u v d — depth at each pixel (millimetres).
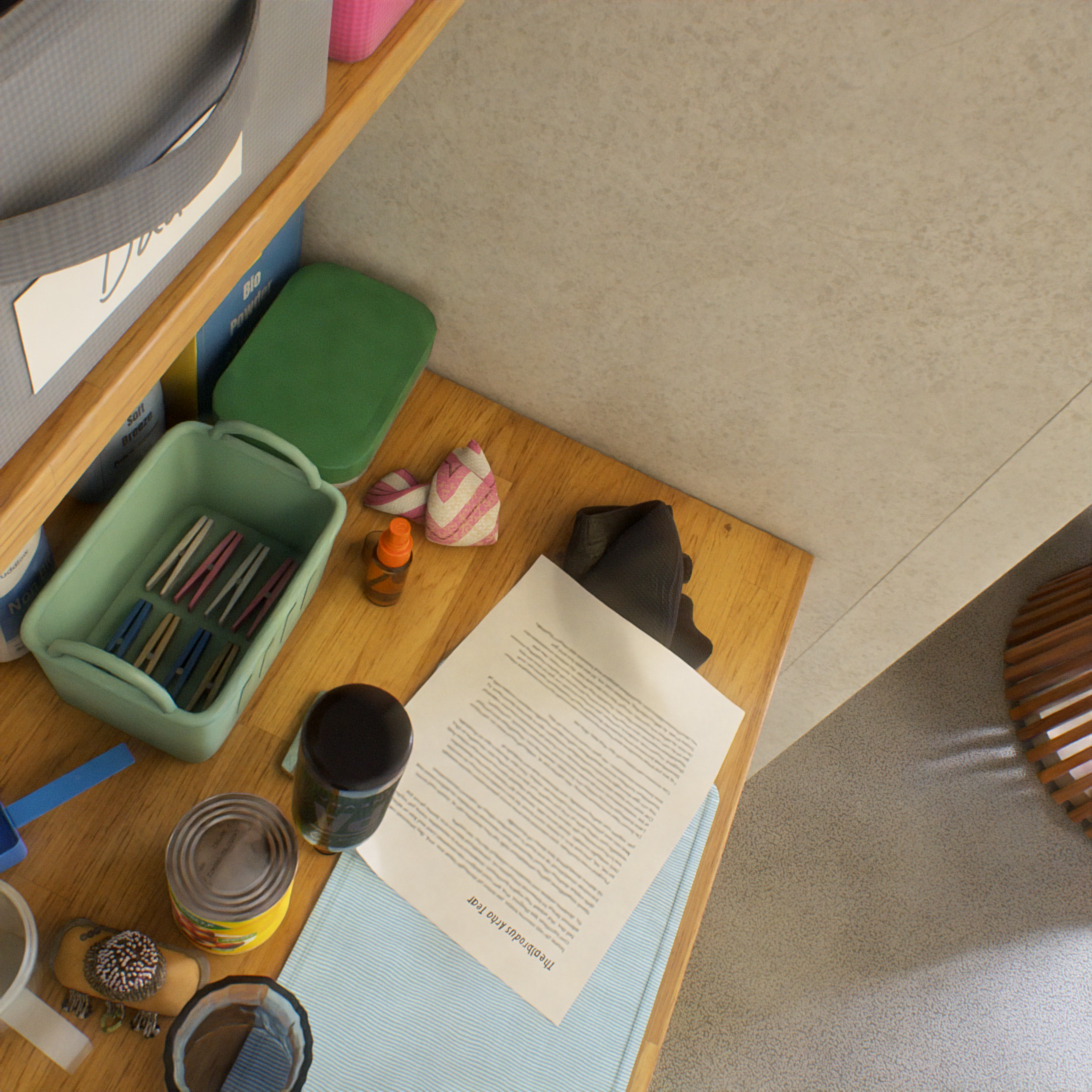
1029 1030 1762
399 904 780
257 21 325
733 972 1710
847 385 846
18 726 789
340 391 874
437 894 788
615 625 888
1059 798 1967
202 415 931
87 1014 709
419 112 808
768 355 854
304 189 441
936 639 2094
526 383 986
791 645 1133
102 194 283
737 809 1843
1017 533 894
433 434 987
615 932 801
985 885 1868
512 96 767
